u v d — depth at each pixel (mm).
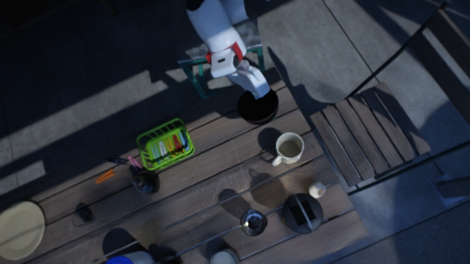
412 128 1176
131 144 1056
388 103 1218
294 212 748
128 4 2180
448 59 1698
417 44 998
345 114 1234
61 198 1040
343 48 1818
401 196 1539
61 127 1978
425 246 1461
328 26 1875
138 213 982
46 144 1960
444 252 1441
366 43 1803
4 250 1006
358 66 1771
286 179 937
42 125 2006
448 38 896
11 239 1018
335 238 869
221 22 688
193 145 1009
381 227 1514
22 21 1952
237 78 827
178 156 937
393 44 1774
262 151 975
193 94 1892
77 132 1948
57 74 2105
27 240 1008
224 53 732
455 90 931
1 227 1033
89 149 1900
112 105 1963
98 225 992
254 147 982
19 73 2161
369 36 1813
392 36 1789
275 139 979
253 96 861
